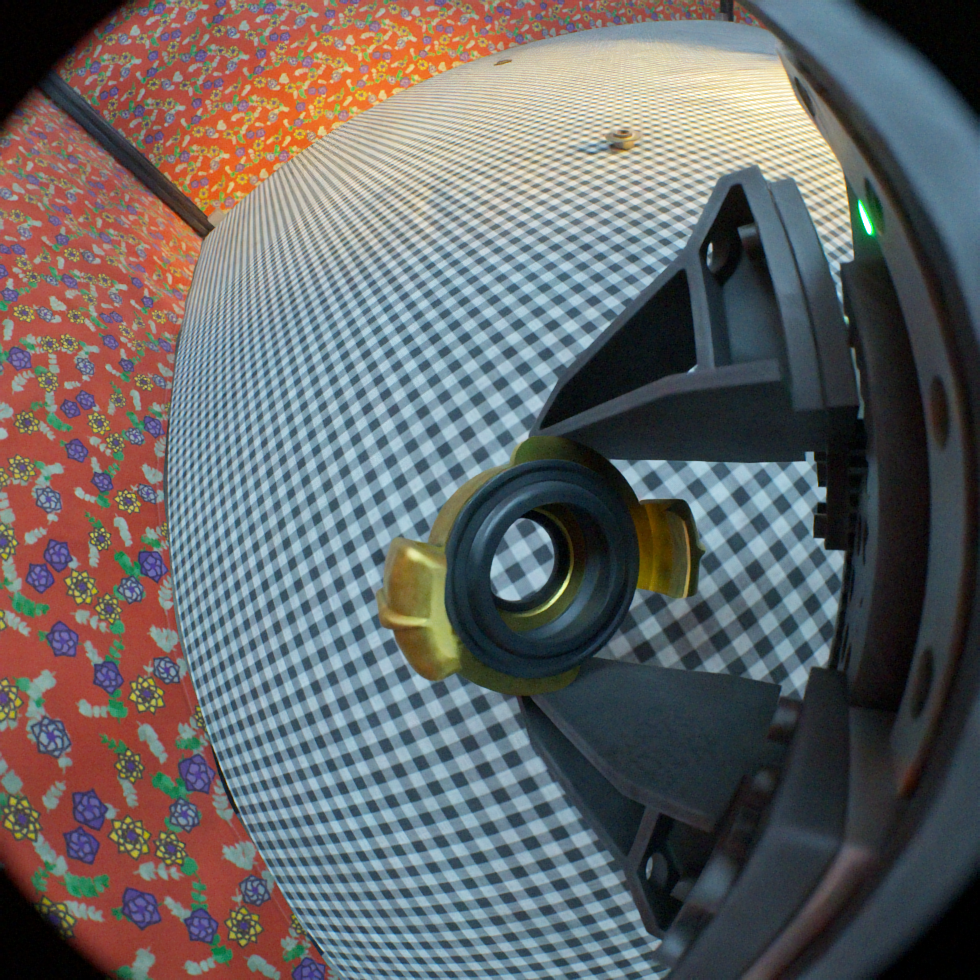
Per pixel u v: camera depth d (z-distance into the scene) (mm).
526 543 136
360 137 375
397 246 220
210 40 185
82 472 162
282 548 173
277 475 189
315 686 146
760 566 107
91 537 151
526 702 63
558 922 85
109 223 235
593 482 59
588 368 58
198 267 420
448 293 187
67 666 99
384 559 152
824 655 90
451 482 152
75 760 74
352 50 337
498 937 87
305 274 252
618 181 180
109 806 76
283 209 350
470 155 242
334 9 242
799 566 102
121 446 208
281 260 283
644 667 68
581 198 183
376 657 141
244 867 112
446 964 85
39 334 134
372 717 134
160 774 115
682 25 337
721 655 104
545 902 90
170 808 107
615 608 61
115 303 239
